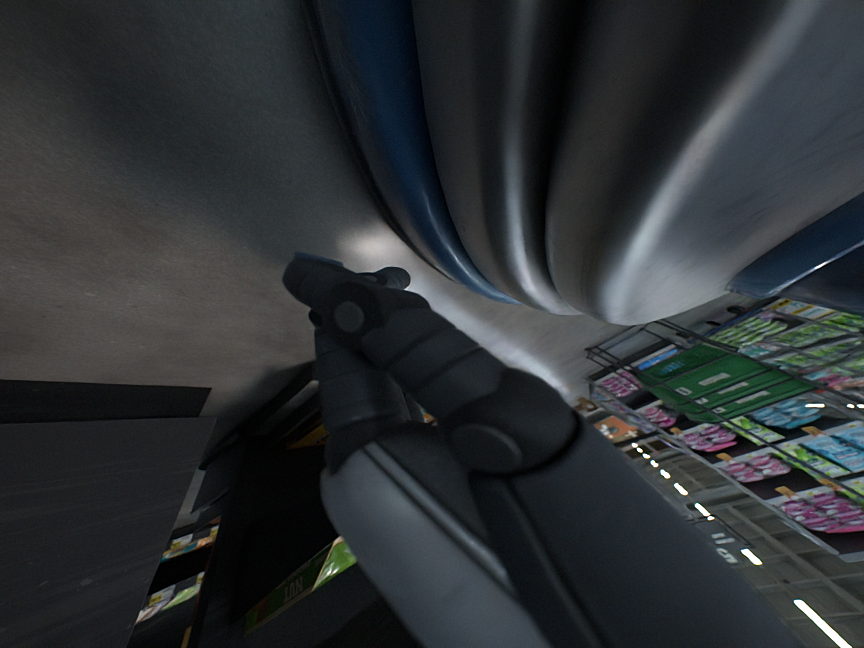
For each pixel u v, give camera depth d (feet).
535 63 0.236
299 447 1.664
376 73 0.341
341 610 1.148
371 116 0.395
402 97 0.365
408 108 0.378
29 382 0.845
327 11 0.333
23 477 0.653
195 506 1.668
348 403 0.178
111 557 0.638
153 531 0.718
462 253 0.687
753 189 0.284
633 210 0.267
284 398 1.393
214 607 0.907
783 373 2.694
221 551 1.036
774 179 0.283
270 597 0.894
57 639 0.517
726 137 0.198
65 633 0.526
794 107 0.195
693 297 0.674
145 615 3.199
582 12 0.206
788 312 8.770
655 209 0.260
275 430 1.514
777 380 2.731
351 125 0.501
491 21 0.214
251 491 1.282
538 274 0.565
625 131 0.216
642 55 0.181
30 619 0.516
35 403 0.812
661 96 0.187
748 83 0.168
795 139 0.233
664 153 0.213
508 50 0.228
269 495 1.348
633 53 0.184
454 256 0.689
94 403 0.909
